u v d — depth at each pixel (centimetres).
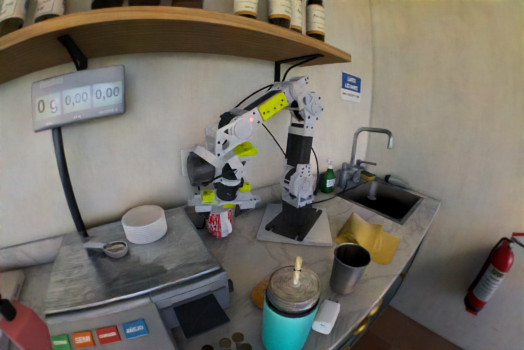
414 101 88.9
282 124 77.4
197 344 28.6
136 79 43.9
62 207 39.6
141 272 28.8
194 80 53.6
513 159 46.3
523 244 37.6
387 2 77.9
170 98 51.4
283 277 26.1
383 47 93.4
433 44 67.8
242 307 38.1
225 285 34.6
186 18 27.2
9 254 25.8
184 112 55.2
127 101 44.5
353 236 58.4
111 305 22.3
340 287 39.9
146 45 36.8
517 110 39.1
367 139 120.3
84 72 27.8
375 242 57.3
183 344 28.1
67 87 26.4
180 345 27.8
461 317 69.0
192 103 55.7
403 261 48.5
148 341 21.4
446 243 84.0
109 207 49.2
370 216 74.2
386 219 71.5
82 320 18.6
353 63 92.0
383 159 114.2
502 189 53.6
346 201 87.1
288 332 23.7
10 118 22.7
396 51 87.7
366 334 99.7
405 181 104.0
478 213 66.7
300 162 57.4
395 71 92.8
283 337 24.4
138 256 32.4
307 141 56.1
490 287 48.1
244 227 67.6
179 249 35.9
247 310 37.4
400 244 56.2
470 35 47.6
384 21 85.6
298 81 47.9
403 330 95.1
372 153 119.9
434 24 61.9
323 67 80.6
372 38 96.7
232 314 36.2
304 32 69.1
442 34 60.9
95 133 41.6
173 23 27.9
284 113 76.3
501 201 54.4
